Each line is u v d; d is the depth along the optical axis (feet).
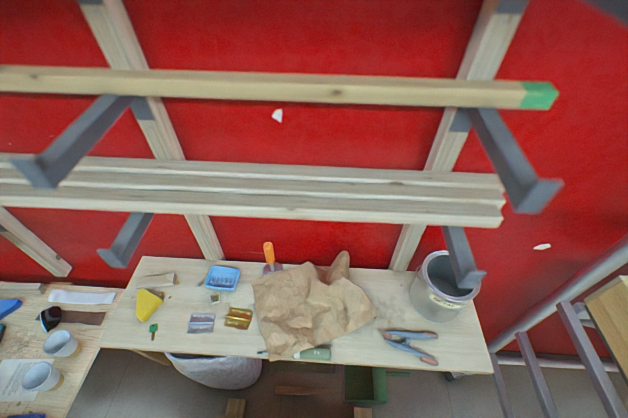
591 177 2.435
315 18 1.712
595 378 2.766
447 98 1.645
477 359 2.796
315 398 5.347
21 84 1.743
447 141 2.093
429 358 2.738
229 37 1.816
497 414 5.197
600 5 0.926
